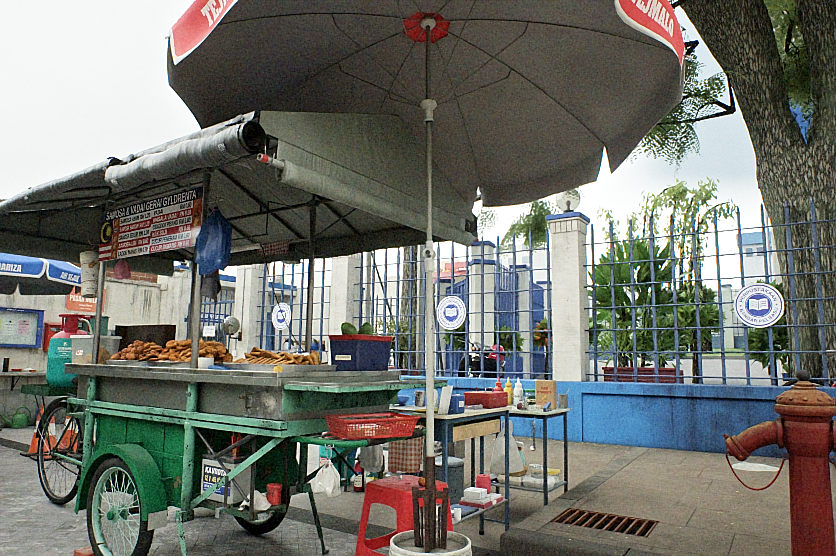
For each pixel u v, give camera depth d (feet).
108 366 9.950
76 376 13.010
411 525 8.157
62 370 13.014
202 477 8.669
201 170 9.275
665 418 17.458
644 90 8.809
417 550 7.385
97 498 9.560
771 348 16.540
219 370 8.228
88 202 11.408
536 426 19.728
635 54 8.375
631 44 8.276
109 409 10.001
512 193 11.934
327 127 7.482
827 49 21.570
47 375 13.100
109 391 10.334
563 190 11.158
